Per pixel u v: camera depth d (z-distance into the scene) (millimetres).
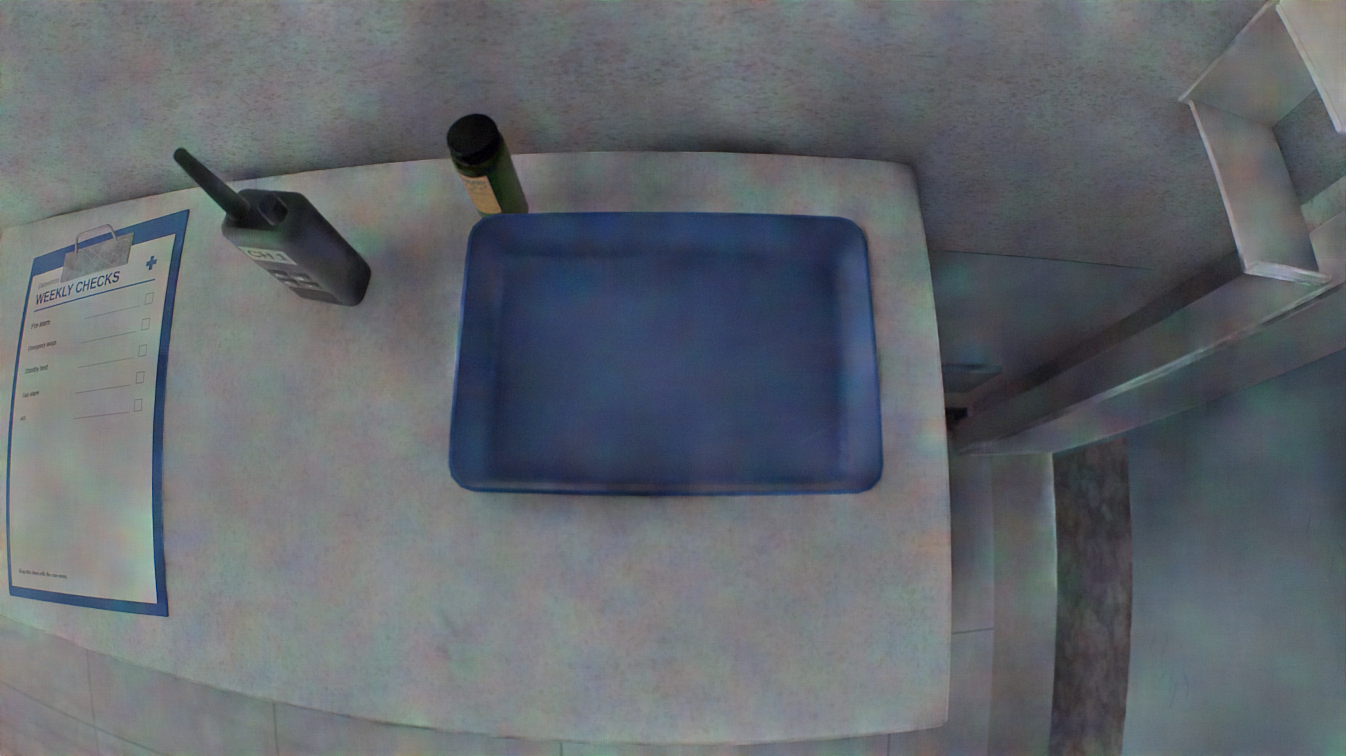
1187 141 414
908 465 425
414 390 433
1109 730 1039
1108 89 377
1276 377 719
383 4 327
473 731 381
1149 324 768
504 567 407
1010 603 1365
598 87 423
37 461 408
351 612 397
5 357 434
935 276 720
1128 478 1113
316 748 1250
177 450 419
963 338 936
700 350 438
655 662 394
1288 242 330
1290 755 550
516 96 429
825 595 405
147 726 1227
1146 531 1040
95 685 1240
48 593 382
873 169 476
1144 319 779
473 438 406
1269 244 329
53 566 387
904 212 468
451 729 381
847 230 421
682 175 472
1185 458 942
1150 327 751
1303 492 647
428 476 419
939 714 385
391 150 482
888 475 423
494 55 385
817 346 440
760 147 494
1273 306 515
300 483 416
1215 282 625
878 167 476
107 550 394
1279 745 581
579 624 399
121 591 387
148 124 394
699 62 398
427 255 456
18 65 279
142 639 383
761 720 385
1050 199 538
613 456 421
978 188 533
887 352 442
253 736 1247
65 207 484
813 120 456
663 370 435
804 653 396
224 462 418
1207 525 865
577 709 386
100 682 1244
